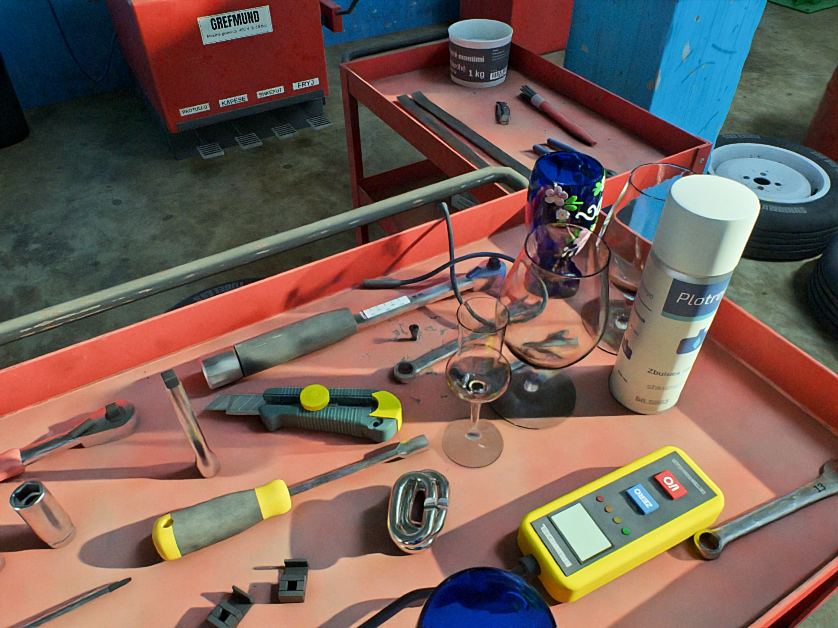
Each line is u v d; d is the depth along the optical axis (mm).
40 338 1772
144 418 576
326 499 514
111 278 1966
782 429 561
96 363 597
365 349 639
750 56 3262
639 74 1356
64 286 1939
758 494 513
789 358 573
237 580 465
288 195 2312
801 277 1940
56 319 611
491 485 522
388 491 519
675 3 1219
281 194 2318
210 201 2287
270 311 670
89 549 484
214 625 431
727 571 467
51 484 526
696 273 459
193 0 2100
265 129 2616
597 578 437
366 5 3401
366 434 552
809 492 508
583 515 465
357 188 1502
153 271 1990
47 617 435
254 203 2275
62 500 515
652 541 452
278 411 553
